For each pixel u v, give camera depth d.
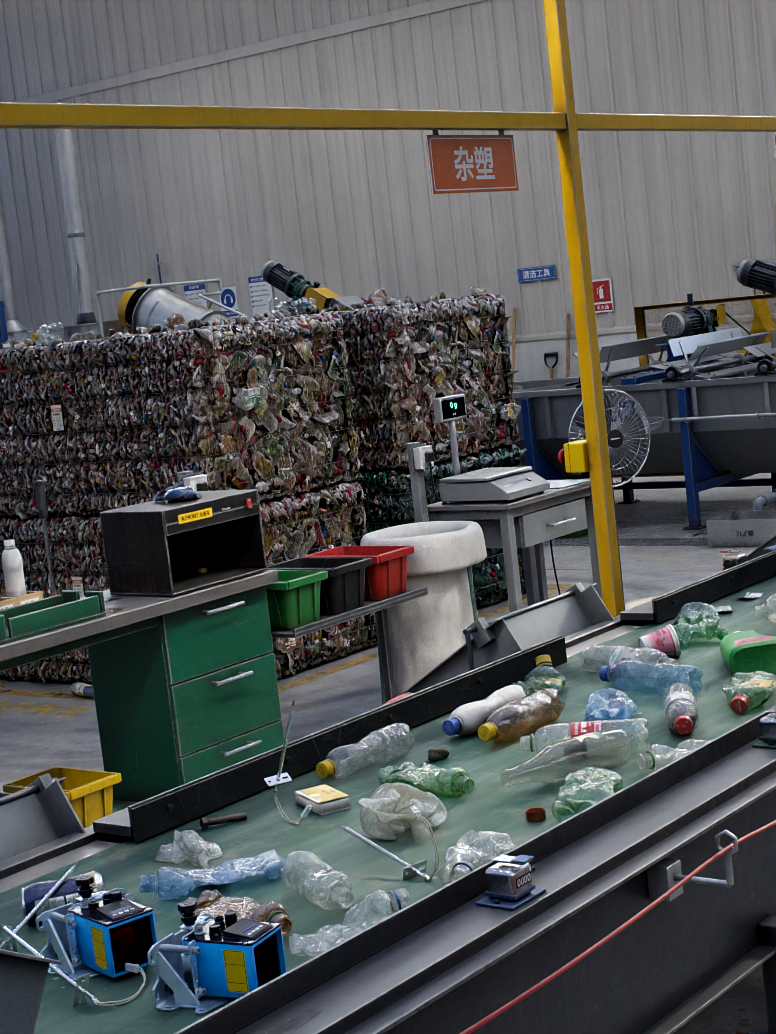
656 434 11.774
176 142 18.328
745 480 12.694
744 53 14.408
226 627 5.775
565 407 12.162
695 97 14.730
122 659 5.698
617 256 15.411
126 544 5.645
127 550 5.647
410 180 16.615
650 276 15.251
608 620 4.342
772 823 2.635
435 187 4.022
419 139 16.461
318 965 2.171
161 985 2.240
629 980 2.555
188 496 5.721
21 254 20.009
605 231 15.446
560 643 3.941
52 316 19.882
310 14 16.996
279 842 2.875
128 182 18.822
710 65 14.604
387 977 2.171
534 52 15.590
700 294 14.978
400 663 6.794
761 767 2.883
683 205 14.953
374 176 16.862
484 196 16.146
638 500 13.321
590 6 15.185
